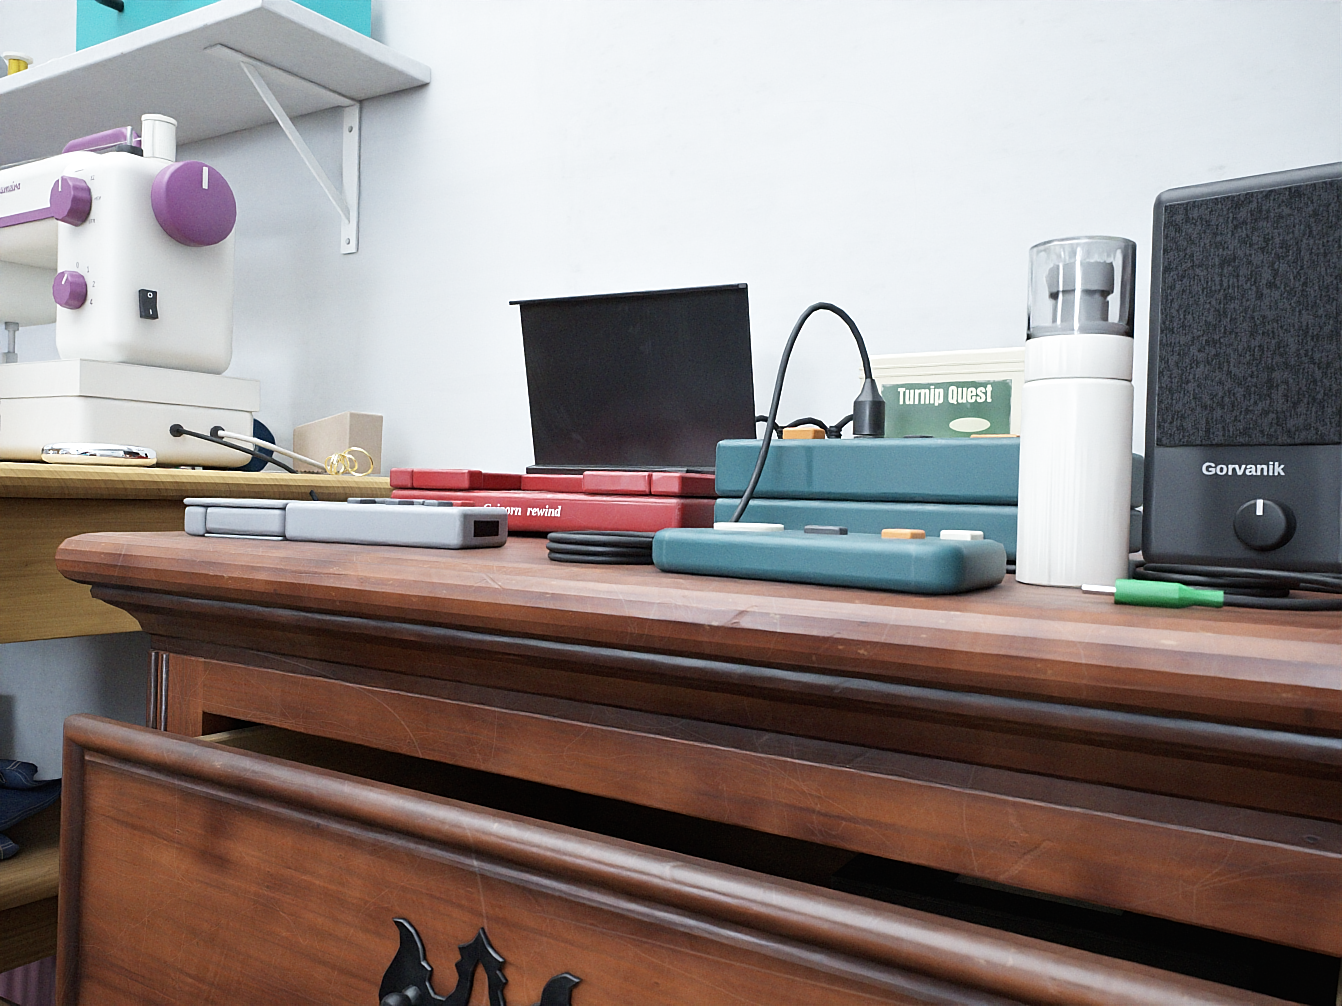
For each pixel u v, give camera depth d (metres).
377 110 1.219
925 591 0.355
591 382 0.841
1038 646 0.324
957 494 0.529
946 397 0.632
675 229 1.003
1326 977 0.586
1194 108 0.769
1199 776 0.328
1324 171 0.453
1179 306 0.486
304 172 1.285
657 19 1.015
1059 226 0.818
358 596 0.485
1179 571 0.391
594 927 0.369
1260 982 0.510
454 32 1.156
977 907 0.516
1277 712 0.292
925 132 0.874
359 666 0.534
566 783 0.465
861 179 0.904
